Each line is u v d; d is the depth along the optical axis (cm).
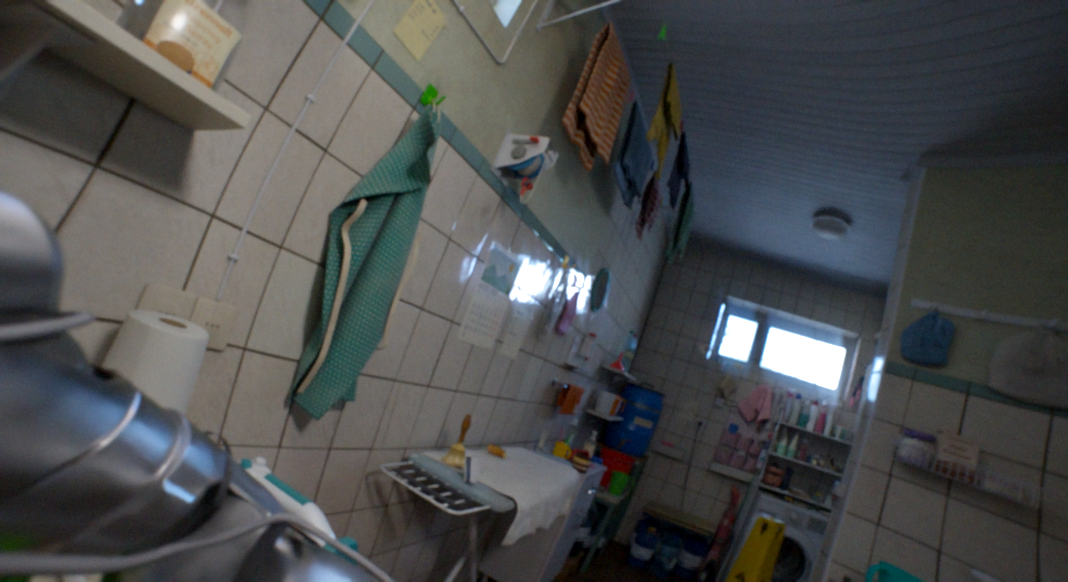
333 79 71.3
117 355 44.1
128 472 14.8
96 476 14.0
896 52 124.5
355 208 83.0
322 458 95.1
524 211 148.1
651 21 153.7
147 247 52.0
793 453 282.8
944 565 128.2
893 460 139.3
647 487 341.2
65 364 13.5
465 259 126.4
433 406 131.8
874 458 141.9
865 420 150.4
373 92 80.6
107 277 49.0
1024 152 146.5
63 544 14.2
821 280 321.8
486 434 168.4
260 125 62.0
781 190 233.6
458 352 136.3
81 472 13.7
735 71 161.2
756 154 212.6
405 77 86.4
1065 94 127.8
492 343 153.1
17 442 12.4
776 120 178.6
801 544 238.9
